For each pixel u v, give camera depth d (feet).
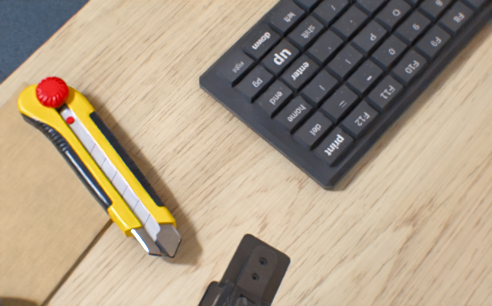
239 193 2.394
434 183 2.400
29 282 2.292
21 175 2.404
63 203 2.373
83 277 2.310
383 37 2.502
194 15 2.603
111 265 2.322
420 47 2.478
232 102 2.443
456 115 2.475
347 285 2.296
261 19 2.548
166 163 2.428
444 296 2.283
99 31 2.586
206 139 2.454
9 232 2.343
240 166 2.423
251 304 1.712
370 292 2.289
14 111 2.476
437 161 2.423
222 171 2.418
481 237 2.341
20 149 2.433
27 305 2.269
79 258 2.326
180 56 2.552
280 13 2.522
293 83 2.441
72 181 2.396
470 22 2.531
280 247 2.336
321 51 2.475
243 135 2.458
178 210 2.377
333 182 2.362
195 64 2.542
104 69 2.539
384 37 2.506
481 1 2.532
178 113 2.484
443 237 2.342
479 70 2.527
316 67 2.459
